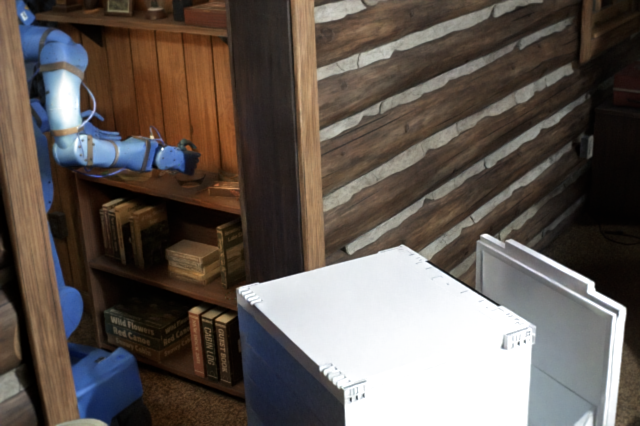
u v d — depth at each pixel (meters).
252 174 2.823
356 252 3.175
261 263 2.921
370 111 3.109
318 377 2.125
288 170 2.740
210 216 3.543
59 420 2.069
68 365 2.066
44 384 2.015
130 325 3.655
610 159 4.935
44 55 2.582
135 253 3.573
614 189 4.977
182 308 3.722
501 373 2.234
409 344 2.185
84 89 3.726
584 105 4.873
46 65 2.577
